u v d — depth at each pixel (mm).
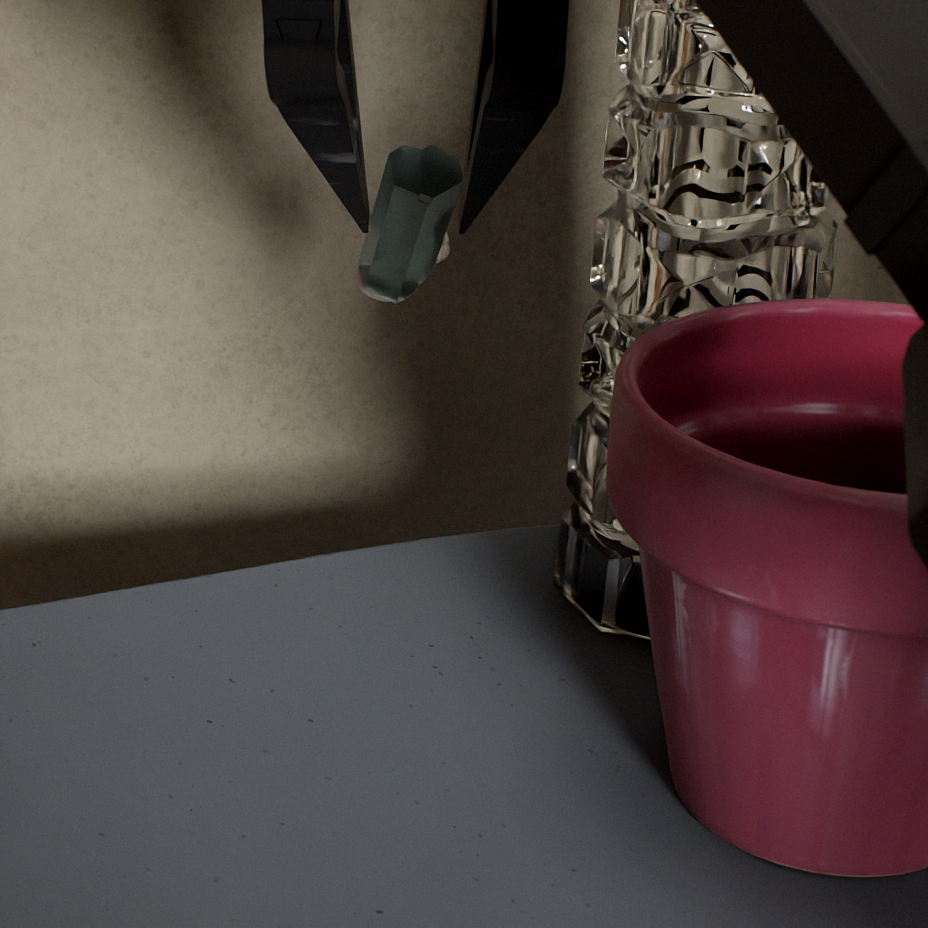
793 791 492
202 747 554
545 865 509
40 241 750
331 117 524
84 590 818
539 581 656
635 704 585
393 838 517
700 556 461
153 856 506
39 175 738
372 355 781
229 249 757
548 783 544
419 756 554
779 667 470
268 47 503
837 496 435
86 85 725
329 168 542
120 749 552
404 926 483
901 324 553
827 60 338
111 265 756
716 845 520
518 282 772
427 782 542
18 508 799
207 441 792
